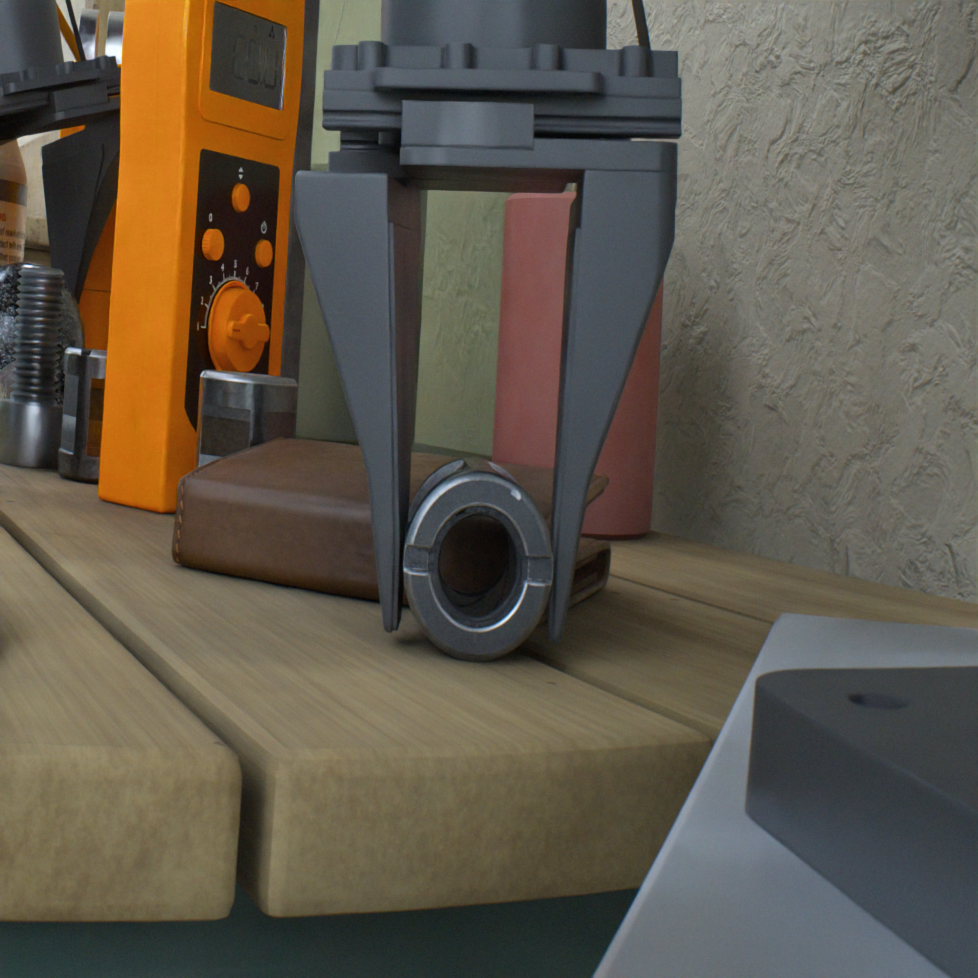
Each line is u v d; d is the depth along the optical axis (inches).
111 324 20.40
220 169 20.45
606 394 11.93
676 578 17.16
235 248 20.67
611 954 3.87
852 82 20.33
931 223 18.50
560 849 9.21
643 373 20.95
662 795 9.48
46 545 15.90
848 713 4.71
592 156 12.10
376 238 12.44
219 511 15.05
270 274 21.27
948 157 18.29
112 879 8.30
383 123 12.78
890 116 19.48
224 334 20.07
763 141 22.25
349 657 11.63
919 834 3.81
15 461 23.47
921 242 18.66
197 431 18.52
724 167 23.18
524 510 11.82
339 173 12.56
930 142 18.66
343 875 8.74
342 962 10.13
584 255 12.05
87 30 32.97
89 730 8.79
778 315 21.49
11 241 32.46
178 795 8.47
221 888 8.50
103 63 28.26
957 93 18.22
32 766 8.23
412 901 8.89
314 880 8.68
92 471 22.15
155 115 20.24
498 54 12.93
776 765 4.89
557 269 21.04
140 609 12.82
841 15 20.68
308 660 11.40
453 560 13.81
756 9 22.69
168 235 19.89
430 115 12.48
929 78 18.77
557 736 9.52
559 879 9.20
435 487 12.03
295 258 23.91
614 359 11.94
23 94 27.16
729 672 11.78
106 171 28.98
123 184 20.55
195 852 8.47
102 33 55.86
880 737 4.37
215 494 15.11
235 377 18.12
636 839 9.40
